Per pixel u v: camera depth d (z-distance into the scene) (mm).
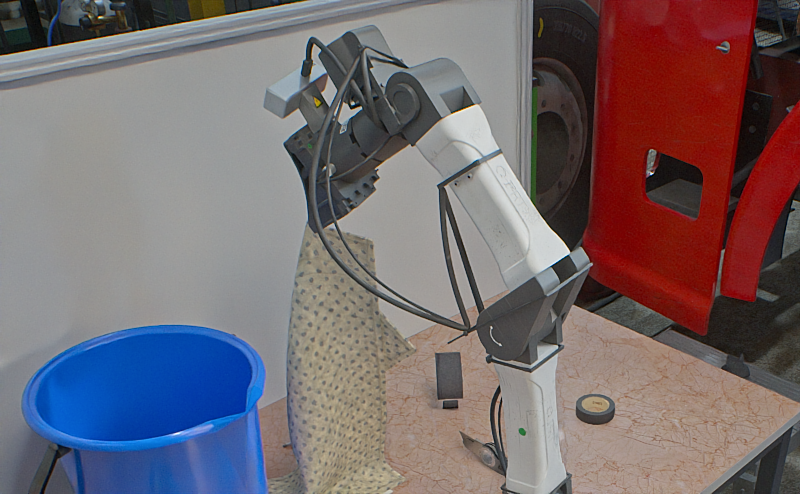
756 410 1645
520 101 1735
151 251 1317
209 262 1394
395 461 1491
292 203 1460
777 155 2173
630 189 2546
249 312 1486
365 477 1448
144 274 1323
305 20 1324
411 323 1776
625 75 2398
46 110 1137
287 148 1079
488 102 1685
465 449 1523
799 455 2867
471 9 1566
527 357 1068
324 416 1309
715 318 3506
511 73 1698
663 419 1612
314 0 1344
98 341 1225
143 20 3828
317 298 1225
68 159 1180
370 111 986
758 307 3587
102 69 1166
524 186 1824
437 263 1760
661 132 2389
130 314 1333
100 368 1236
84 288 1266
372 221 1598
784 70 2903
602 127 2541
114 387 1261
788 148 2149
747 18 2083
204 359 1274
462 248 1058
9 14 6240
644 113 2404
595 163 2633
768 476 1734
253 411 1188
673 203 2501
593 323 1858
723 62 2173
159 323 1374
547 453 1165
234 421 1112
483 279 1879
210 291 1416
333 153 1063
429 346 1765
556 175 3602
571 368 1726
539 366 1086
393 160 1576
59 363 1183
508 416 1148
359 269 1211
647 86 2362
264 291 1491
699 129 2299
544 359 1093
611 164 2558
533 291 998
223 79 1290
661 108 2358
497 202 992
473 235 1803
